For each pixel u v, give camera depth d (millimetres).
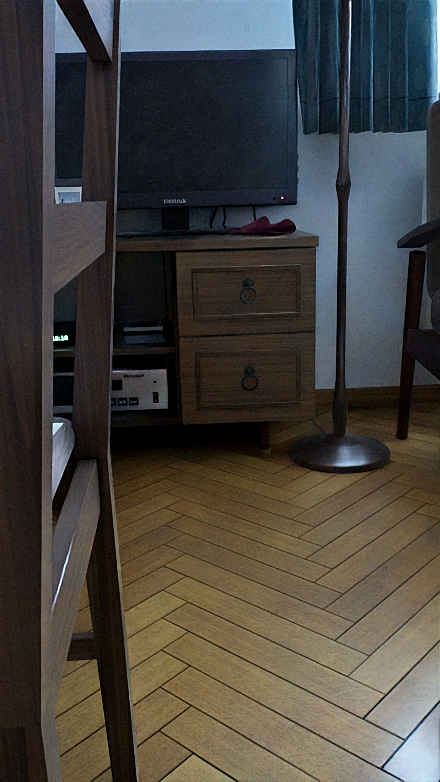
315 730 915
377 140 2085
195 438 2019
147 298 2157
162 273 2142
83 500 623
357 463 1745
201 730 920
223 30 1986
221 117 1790
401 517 1500
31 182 294
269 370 1742
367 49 1765
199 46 1993
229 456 1874
